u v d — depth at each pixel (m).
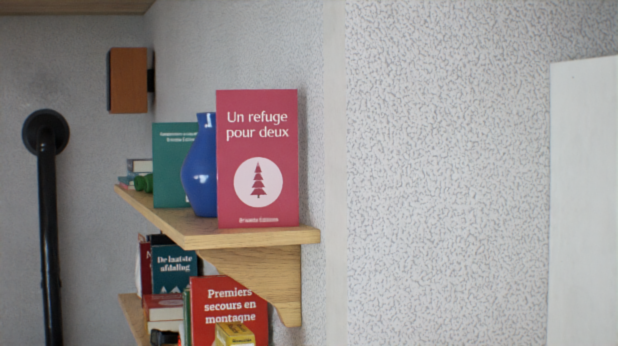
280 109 1.384
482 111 1.296
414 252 1.275
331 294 1.317
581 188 1.254
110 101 3.201
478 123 1.295
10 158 3.496
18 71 3.484
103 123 3.606
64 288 3.596
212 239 1.304
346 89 1.227
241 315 1.632
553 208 1.330
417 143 1.266
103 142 3.611
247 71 1.803
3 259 3.510
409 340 1.282
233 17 1.921
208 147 1.538
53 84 3.532
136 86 3.217
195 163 1.534
